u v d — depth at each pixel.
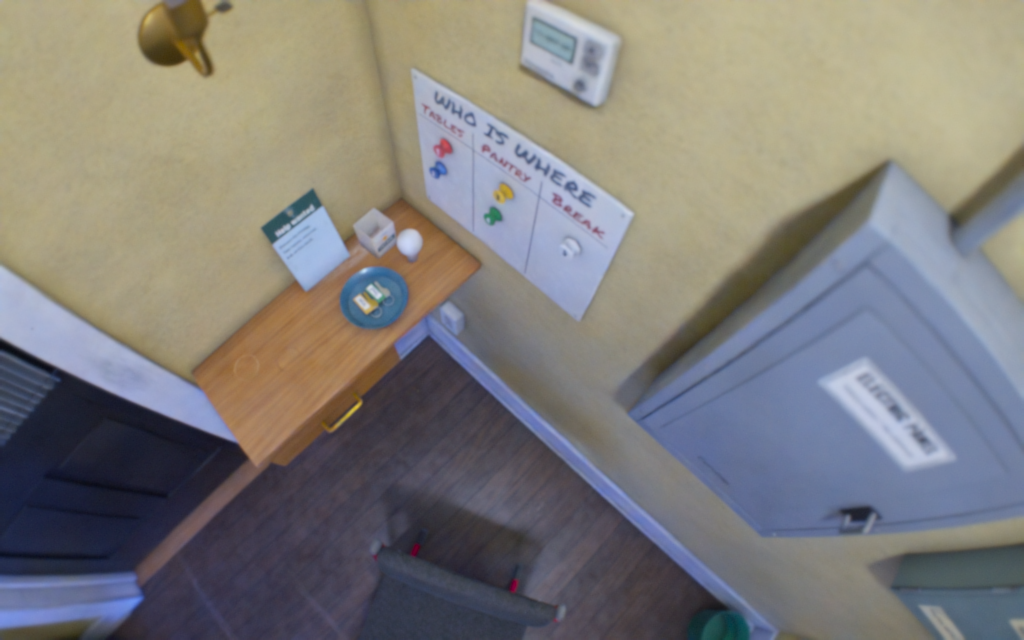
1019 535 0.319
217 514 1.612
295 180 0.848
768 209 0.426
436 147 0.796
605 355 0.949
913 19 0.195
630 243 0.644
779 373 0.428
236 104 0.628
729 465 0.636
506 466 1.729
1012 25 0.131
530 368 1.368
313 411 0.937
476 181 0.827
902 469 0.352
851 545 0.671
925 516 0.353
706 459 0.681
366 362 0.984
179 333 0.861
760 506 0.641
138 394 0.837
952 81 0.200
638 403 0.775
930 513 0.344
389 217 1.138
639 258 0.652
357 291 1.049
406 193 1.131
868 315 0.298
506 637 1.067
